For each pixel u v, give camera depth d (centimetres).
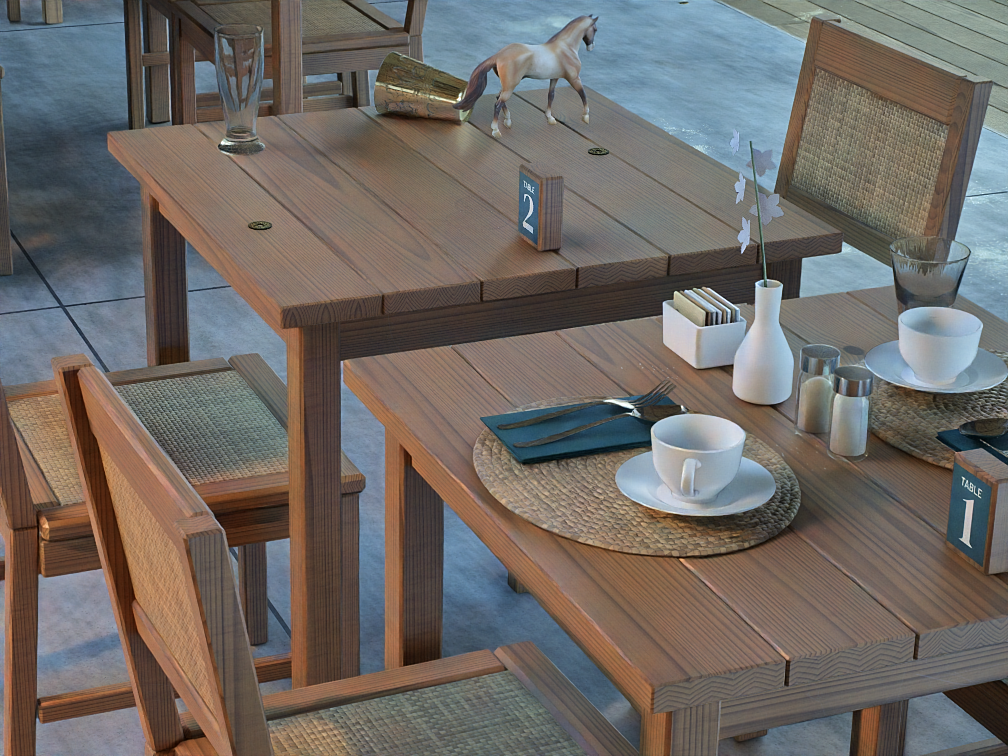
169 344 334.4
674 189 308.9
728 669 190.1
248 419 310.8
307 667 288.4
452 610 357.1
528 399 241.7
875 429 234.9
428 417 236.8
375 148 323.4
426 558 253.9
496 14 715.1
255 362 328.7
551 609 217.5
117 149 324.0
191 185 306.2
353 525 297.3
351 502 295.9
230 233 288.6
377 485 398.3
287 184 307.5
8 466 277.3
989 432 232.0
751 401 240.9
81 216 527.8
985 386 241.4
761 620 198.1
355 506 296.4
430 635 257.8
